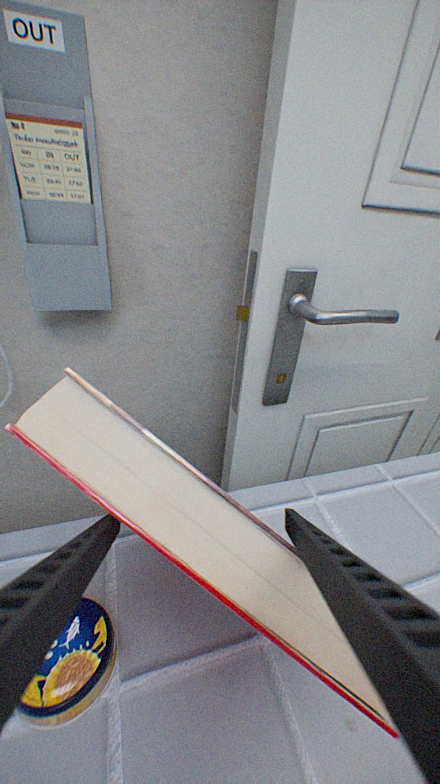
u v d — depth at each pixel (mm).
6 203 454
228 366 715
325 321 388
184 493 152
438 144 378
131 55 410
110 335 601
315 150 343
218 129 479
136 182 485
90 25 386
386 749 224
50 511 796
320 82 312
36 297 479
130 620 277
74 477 140
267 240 379
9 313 532
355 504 403
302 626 148
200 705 235
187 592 300
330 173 361
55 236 456
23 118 381
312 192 366
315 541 127
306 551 135
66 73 400
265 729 228
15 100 391
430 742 60
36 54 384
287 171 346
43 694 213
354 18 293
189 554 145
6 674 71
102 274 488
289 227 379
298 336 462
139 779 203
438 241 459
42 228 446
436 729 59
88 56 400
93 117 419
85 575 118
